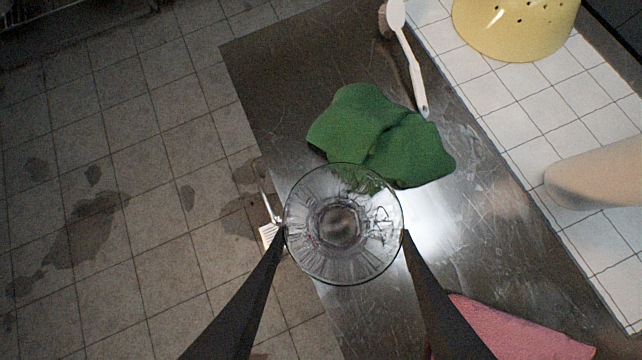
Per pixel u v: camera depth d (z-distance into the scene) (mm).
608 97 342
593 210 305
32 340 1057
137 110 1324
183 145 1253
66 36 1487
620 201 245
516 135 336
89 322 1062
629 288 281
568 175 281
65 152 1285
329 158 327
